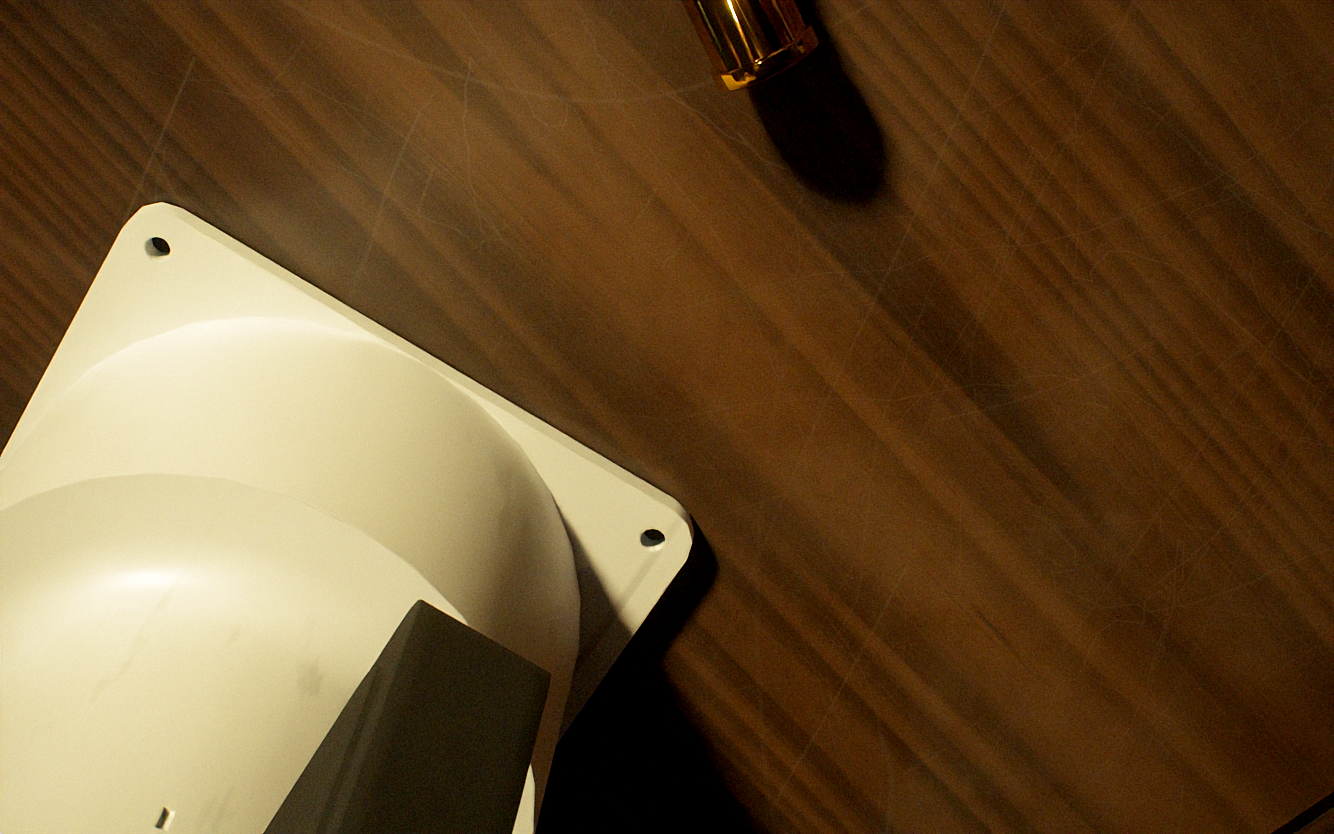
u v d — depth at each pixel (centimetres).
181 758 38.3
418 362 48.4
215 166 47.7
